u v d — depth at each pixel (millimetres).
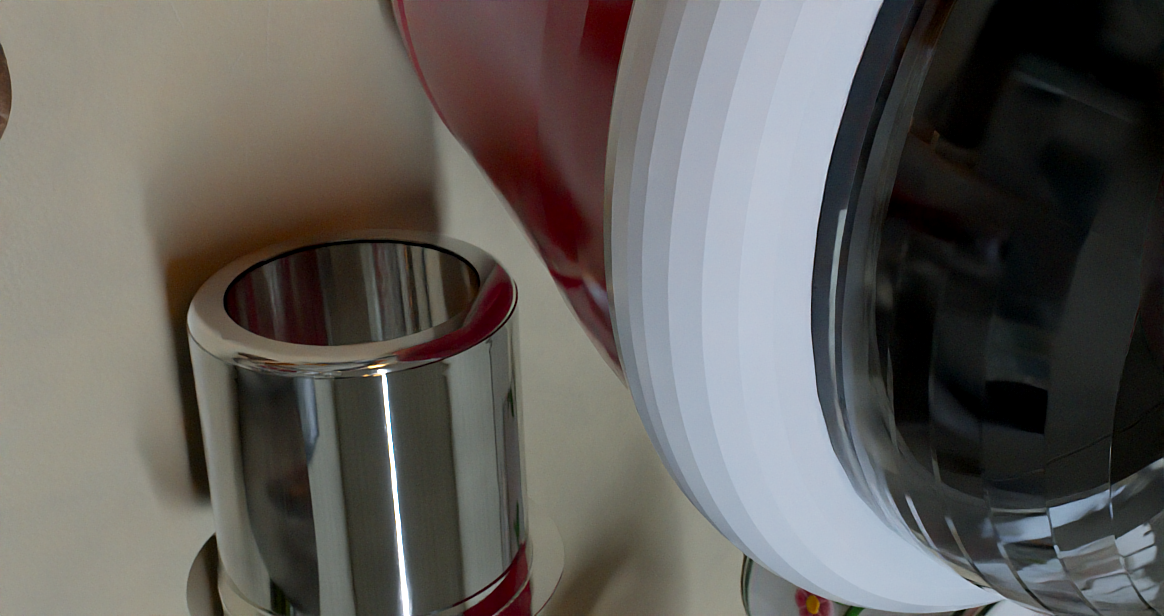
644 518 508
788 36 219
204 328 341
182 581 412
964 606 318
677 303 241
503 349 347
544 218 285
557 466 474
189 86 351
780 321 242
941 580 303
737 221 231
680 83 226
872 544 284
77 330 362
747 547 281
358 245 378
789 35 219
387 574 347
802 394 253
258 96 362
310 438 332
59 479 377
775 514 268
